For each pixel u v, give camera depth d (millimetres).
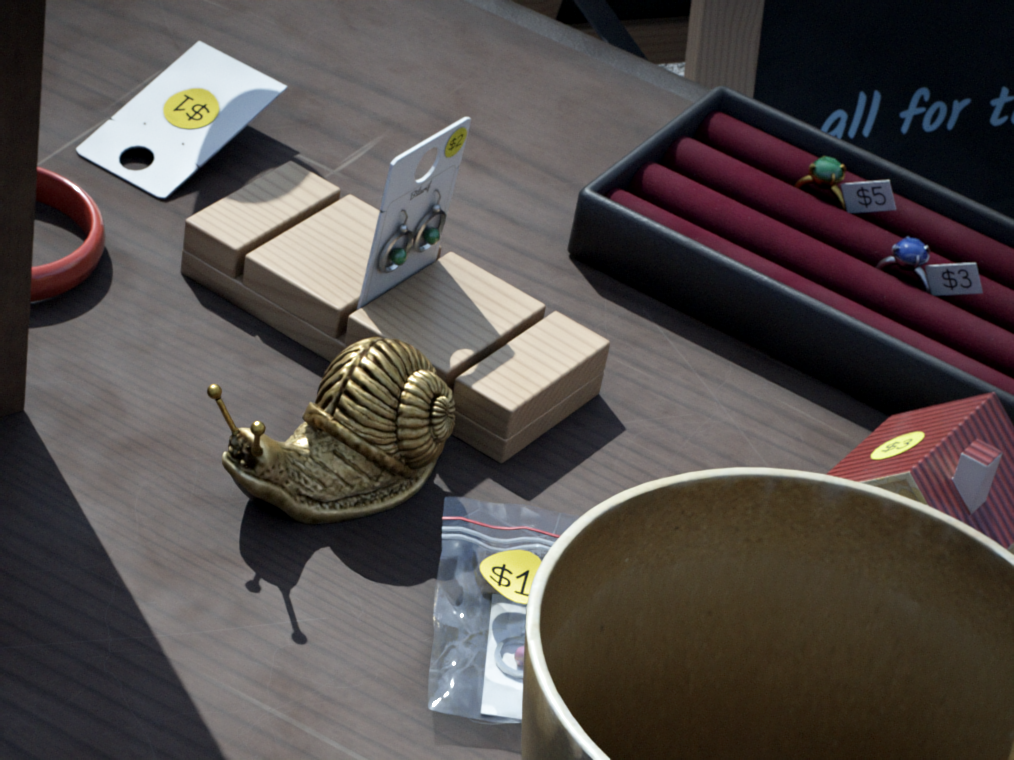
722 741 820
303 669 924
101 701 901
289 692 916
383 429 958
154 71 1169
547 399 1017
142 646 922
